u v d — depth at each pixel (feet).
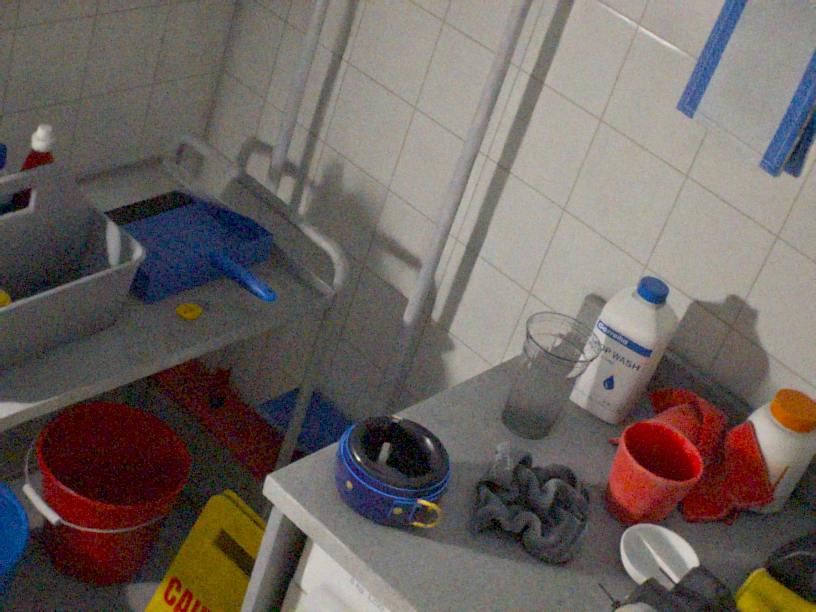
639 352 5.476
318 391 7.688
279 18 7.093
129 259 5.813
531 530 4.844
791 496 5.641
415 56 6.533
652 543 5.043
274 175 7.086
